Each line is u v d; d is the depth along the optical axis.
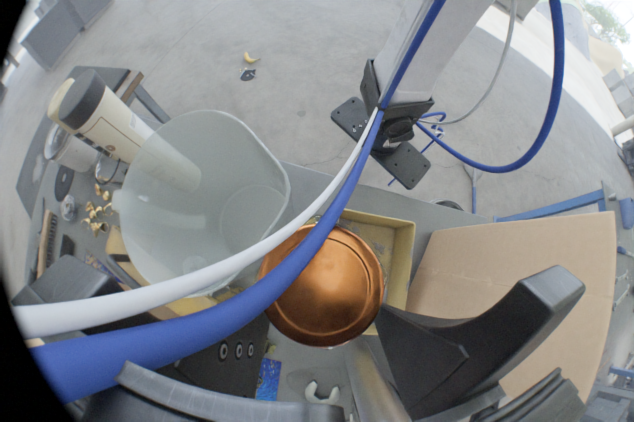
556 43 0.064
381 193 0.339
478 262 0.185
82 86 0.053
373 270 0.094
